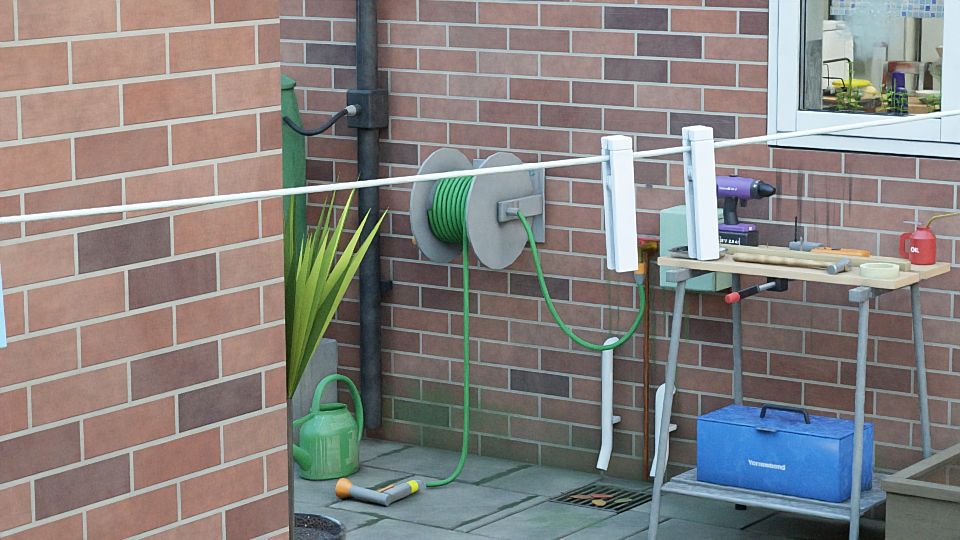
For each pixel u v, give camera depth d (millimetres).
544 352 7509
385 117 7696
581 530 6855
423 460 7664
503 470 7534
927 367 6783
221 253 4148
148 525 4057
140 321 3997
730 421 6581
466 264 7239
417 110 7658
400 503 7153
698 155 1695
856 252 6553
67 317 3856
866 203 6821
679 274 6566
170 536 4105
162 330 4043
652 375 7298
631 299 7303
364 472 7517
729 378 7148
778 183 6969
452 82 7567
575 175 7356
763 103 6961
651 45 7145
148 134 3973
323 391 7435
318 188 1600
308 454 7403
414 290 7761
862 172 6815
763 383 7086
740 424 6557
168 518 4097
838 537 6770
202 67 4066
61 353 3852
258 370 4257
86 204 3869
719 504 7122
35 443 3822
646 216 7234
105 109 3885
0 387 3749
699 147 1694
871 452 6554
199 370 4128
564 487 7325
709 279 6996
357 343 7922
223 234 4148
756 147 6994
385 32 7687
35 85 3754
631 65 7193
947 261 6705
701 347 7188
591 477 7443
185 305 4084
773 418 6614
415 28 7619
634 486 7332
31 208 3770
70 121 3823
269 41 4203
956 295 6704
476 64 7506
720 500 6540
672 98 7129
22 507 3811
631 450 7377
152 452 4049
